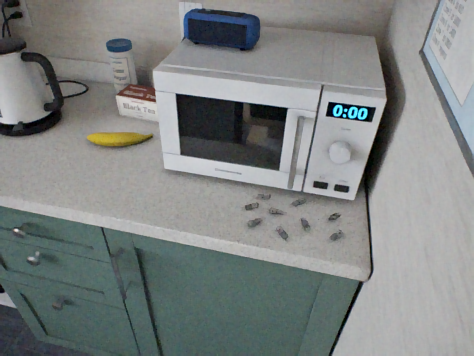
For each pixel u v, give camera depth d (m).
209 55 0.764
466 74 0.382
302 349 0.933
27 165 0.889
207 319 0.974
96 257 0.904
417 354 0.415
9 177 0.852
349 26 0.967
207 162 0.816
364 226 0.743
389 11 0.922
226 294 0.876
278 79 0.681
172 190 0.823
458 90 0.395
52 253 0.944
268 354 1.011
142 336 1.124
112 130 1.016
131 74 1.118
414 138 0.559
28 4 1.160
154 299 0.978
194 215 0.762
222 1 1.008
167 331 1.078
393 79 0.766
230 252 0.726
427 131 0.506
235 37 0.762
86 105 1.126
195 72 0.701
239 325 0.952
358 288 0.763
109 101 1.148
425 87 0.547
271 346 0.979
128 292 0.973
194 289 0.898
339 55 0.773
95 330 1.204
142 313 1.028
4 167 0.882
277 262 0.709
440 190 0.428
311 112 0.677
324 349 0.906
